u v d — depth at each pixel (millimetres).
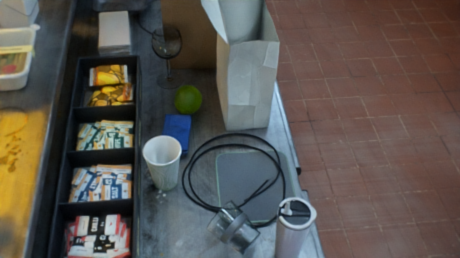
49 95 1058
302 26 3037
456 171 2273
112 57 1280
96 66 1296
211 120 1225
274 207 1046
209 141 1173
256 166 1122
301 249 984
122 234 960
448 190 2196
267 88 1117
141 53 1402
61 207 972
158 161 1080
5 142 963
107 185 1034
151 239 991
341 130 2435
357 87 2658
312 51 2867
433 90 2657
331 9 3174
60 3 1301
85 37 1448
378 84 2679
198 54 1327
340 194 2168
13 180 900
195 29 1270
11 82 1042
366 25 3061
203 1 917
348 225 2058
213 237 998
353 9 3179
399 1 3258
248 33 1208
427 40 2966
